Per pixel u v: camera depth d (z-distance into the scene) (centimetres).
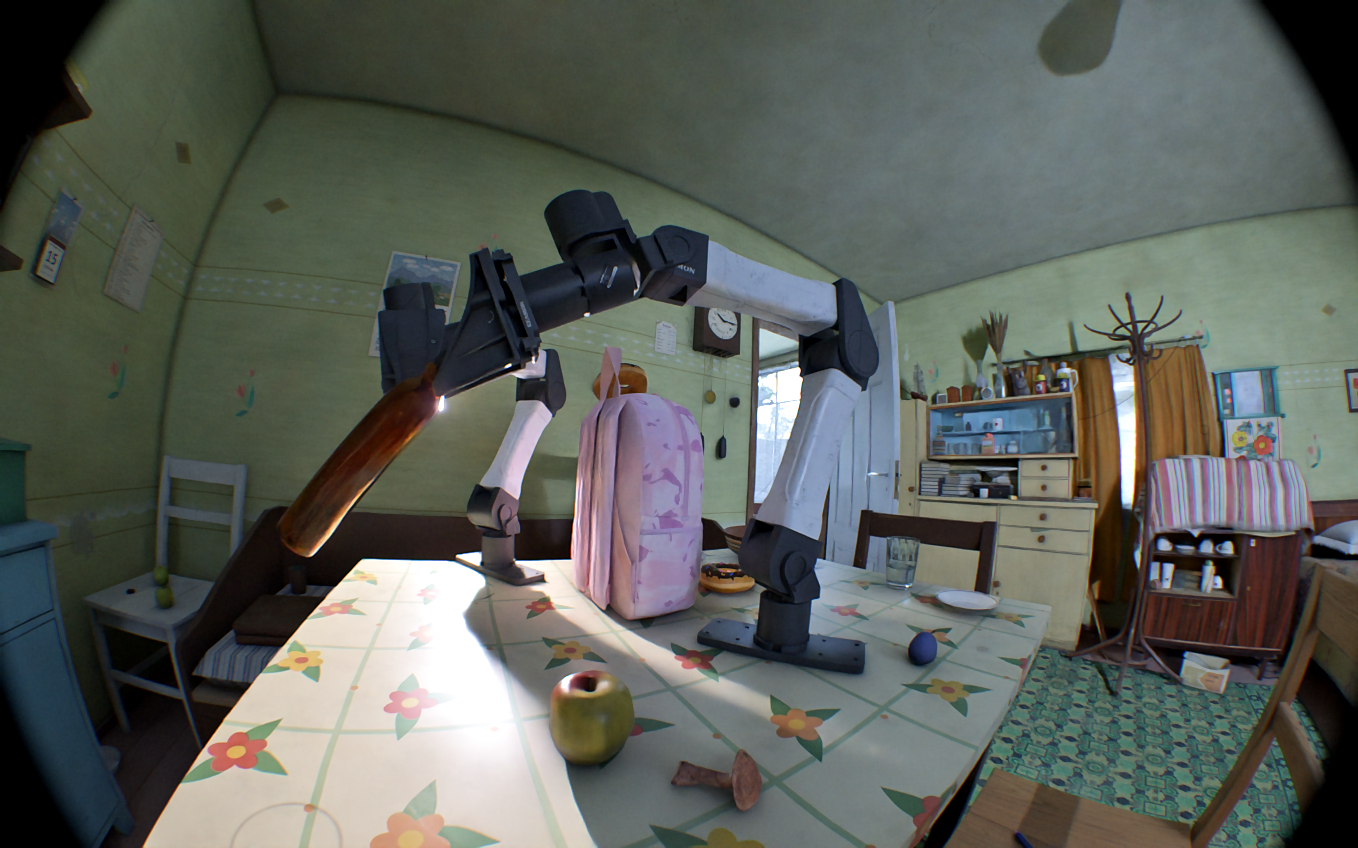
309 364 103.4
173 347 68.7
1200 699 53.8
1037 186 131.2
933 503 221.4
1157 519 103.2
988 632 39.7
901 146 137.4
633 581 46.4
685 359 193.5
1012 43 67.6
